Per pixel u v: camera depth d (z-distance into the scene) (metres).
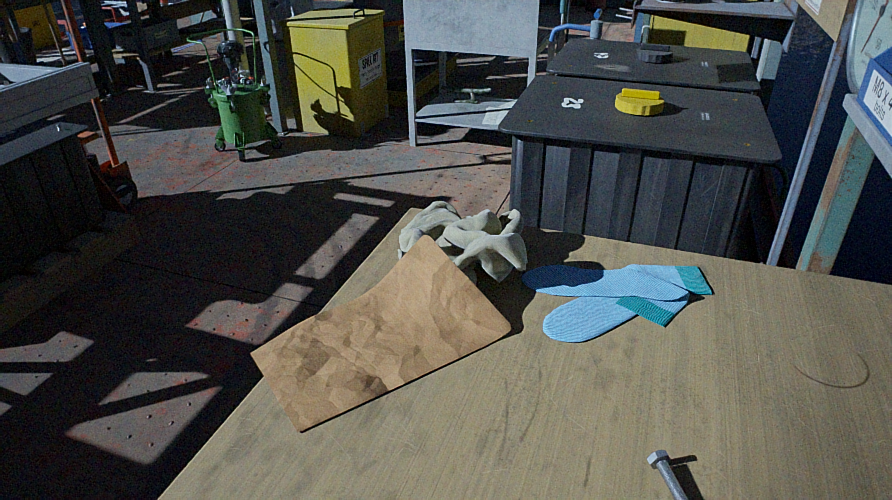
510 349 0.618
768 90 2.563
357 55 3.316
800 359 0.597
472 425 0.531
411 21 3.010
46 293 2.121
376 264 0.759
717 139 1.551
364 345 0.623
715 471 0.484
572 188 1.678
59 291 2.172
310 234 2.541
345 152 3.318
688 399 0.554
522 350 0.616
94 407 1.695
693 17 1.862
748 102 1.818
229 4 3.496
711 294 0.693
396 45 3.915
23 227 2.069
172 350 1.909
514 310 0.674
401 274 0.687
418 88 4.087
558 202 1.721
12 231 2.038
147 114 3.955
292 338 0.636
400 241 0.751
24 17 5.646
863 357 0.597
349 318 0.662
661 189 1.601
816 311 0.664
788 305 0.675
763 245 2.425
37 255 2.140
